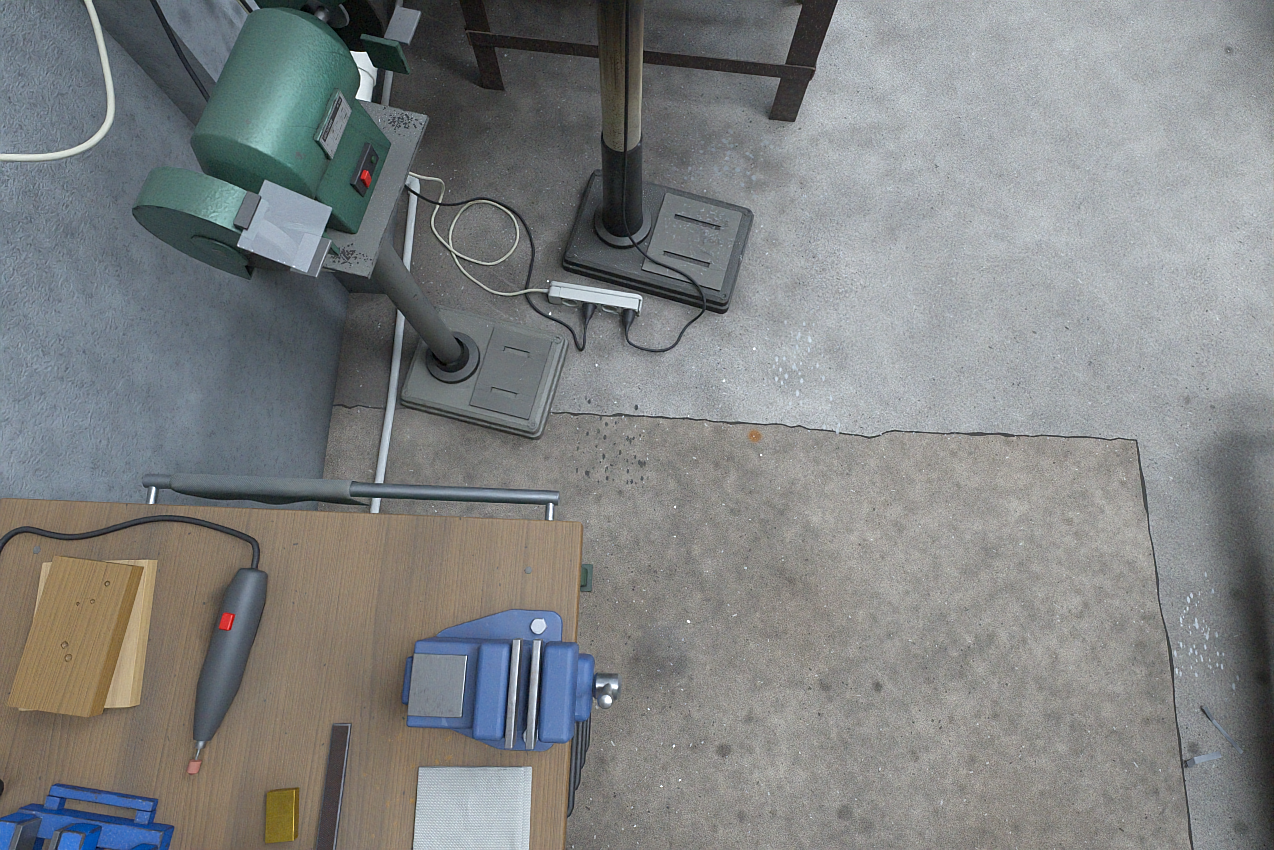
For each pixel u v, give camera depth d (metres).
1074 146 1.977
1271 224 1.928
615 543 1.705
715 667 1.641
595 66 2.019
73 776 0.769
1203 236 1.917
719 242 1.820
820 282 1.871
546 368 1.744
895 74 2.025
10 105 0.843
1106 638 1.668
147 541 0.829
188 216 0.726
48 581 0.780
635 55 1.228
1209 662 1.658
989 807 1.579
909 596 1.684
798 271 1.878
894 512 1.731
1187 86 2.028
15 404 0.867
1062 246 1.905
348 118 0.865
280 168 0.789
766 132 1.975
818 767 1.594
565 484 1.737
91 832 0.724
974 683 1.640
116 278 1.025
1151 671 1.651
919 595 1.685
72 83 0.932
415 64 2.013
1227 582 1.702
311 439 1.665
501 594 0.820
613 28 1.158
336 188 0.904
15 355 0.864
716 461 1.755
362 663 0.800
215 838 0.757
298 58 0.797
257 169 0.781
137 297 1.069
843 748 1.604
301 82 0.798
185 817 0.761
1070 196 1.940
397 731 0.784
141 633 0.793
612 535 1.709
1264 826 1.577
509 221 1.901
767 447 1.765
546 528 0.838
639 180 1.611
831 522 1.723
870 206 1.925
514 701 0.676
